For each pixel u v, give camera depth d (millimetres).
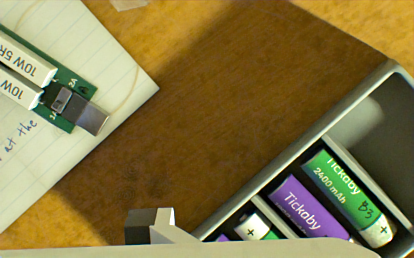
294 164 304
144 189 320
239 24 297
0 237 336
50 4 304
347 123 296
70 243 332
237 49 300
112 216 325
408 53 290
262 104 304
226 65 302
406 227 289
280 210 309
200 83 305
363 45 292
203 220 320
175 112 310
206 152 312
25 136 320
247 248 170
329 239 174
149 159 317
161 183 318
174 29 301
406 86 289
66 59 309
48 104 313
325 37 293
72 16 304
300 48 296
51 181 324
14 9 307
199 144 312
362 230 293
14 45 301
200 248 171
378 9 288
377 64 293
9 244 336
